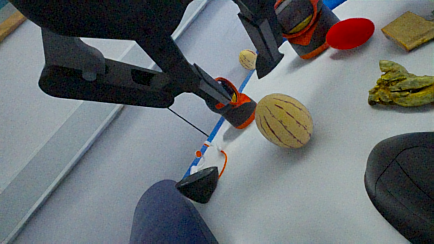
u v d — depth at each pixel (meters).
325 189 0.176
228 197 0.303
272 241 0.189
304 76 0.338
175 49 0.068
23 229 0.518
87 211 0.580
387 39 0.226
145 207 0.403
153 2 0.058
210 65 0.773
